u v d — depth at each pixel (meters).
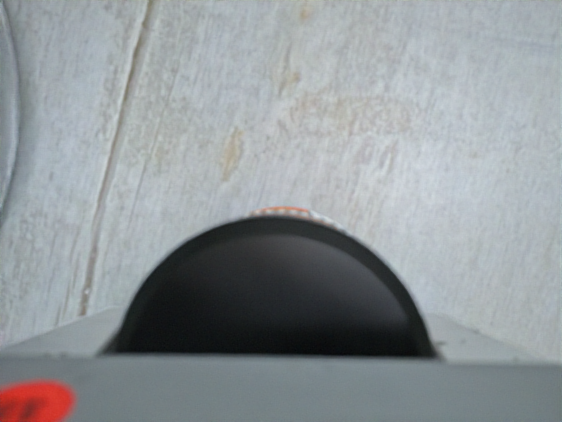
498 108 0.157
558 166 0.157
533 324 0.159
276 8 0.160
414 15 0.158
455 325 0.103
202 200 0.163
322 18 0.159
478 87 0.157
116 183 0.165
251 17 0.160
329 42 0.159
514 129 0.157
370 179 0.160
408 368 0.056
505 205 0.158
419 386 0.052
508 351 0.091
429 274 0.160
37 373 0.053
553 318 0.159
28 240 0.167
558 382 0.054
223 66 0.161
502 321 0.160
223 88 0.162
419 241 0.160
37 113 0.165
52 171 0.166
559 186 0.157
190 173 0.163
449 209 0.159
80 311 0.167
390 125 0.159
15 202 0.167
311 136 0.161
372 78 0.159
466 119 0.158
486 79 0.157
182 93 0.162
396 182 0.160
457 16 0.157
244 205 0.163
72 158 0.165
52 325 0.168
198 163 0.163
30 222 0.167
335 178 0.161
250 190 0.162
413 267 0.161
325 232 0.084
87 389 0.050
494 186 0.158
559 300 0.159
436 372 0.055
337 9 0.159
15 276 0.168
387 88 0.159
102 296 0.166
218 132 0.162
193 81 0.162
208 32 0.161
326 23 0.159
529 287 0.159
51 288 0.167
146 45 0.162
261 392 0.050
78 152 0.165
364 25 0.159
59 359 0.056
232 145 0.162
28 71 0.165
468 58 0.157
